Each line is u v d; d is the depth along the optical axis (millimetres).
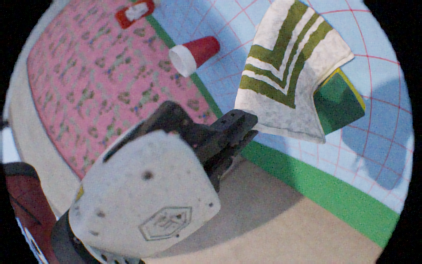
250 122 108
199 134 82
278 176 540
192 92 659
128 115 566
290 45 106
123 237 50
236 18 170
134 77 526
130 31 431
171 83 606
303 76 129
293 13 74
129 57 483
